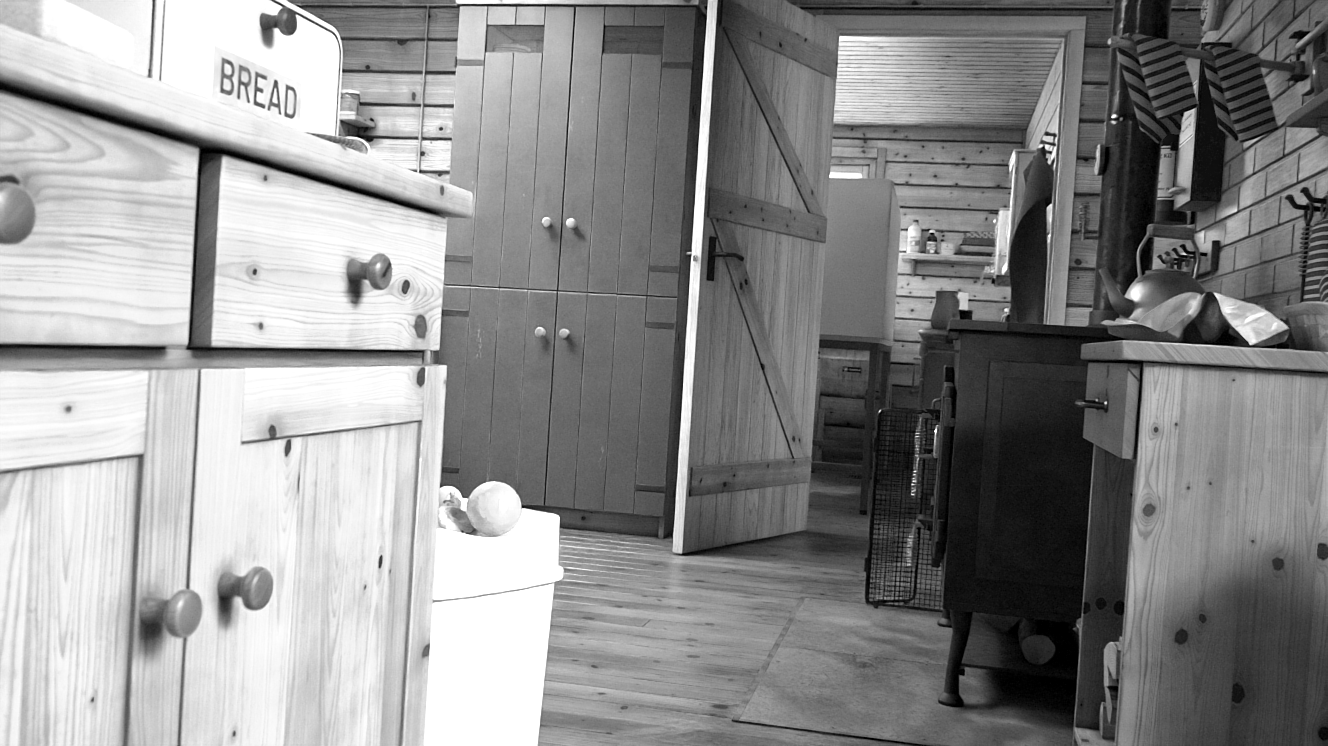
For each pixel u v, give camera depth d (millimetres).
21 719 715
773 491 4669
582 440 4544
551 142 4562
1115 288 2551
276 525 982
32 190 690
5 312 676
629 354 4503
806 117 4692
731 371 4363
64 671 748
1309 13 2587
